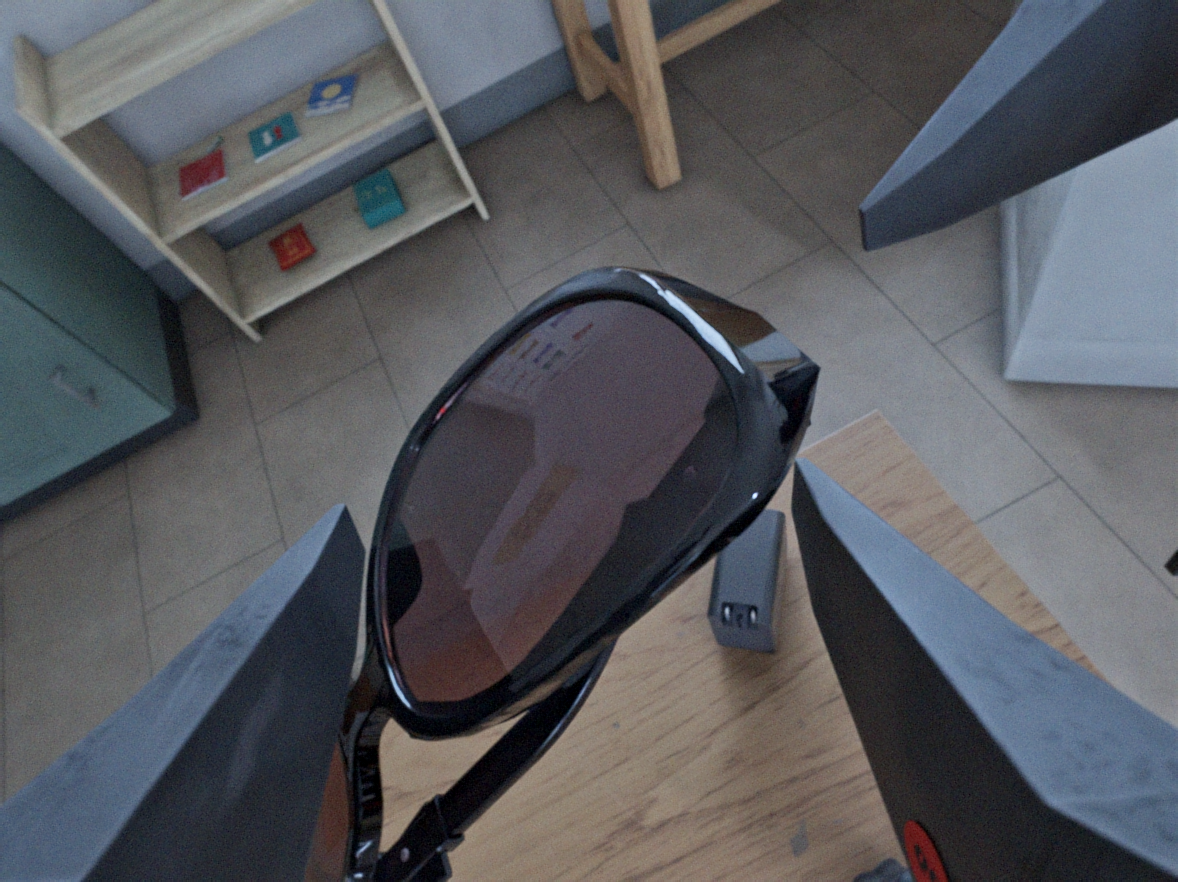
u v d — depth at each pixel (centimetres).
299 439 157.2
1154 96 14.3
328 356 166.4
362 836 10.3
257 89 159.6
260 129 155.1
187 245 159.2
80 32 139.8
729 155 165.8
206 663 8.4
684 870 37.7
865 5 178.1
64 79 133.1
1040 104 12.7
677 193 164.2
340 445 153.8
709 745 40.1
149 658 140.8
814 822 37.3
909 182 12.5
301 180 178.4
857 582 8.8
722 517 8.4
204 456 161.3
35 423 144.9
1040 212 108.9
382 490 146.0
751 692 40.8
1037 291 107.2
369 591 11.3
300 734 9.5
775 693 40.5
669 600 44.3
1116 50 12.7
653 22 185.6
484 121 186.6
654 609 44.3
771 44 179.6
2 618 153.8
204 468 159.7
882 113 160.8
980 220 142.2
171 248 149.8
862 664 9.2
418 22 163.0
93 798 7.0
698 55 184.1
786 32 180.3
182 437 165.5
